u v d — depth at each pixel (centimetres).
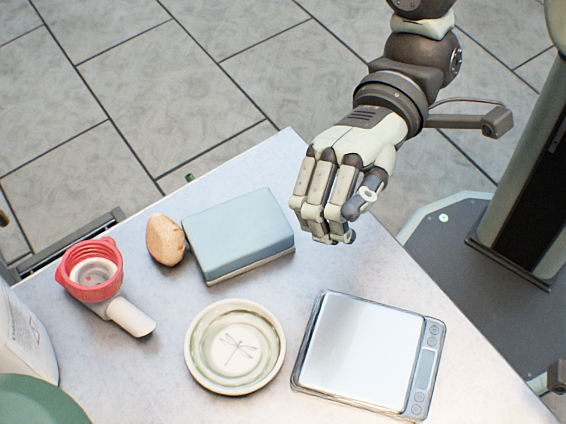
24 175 181.4
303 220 46.5
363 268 63.7
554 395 144.1
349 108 194.2
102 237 64.6
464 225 142.5
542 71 204.3
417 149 185.6
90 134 189.6
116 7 223.3
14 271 155.8
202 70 203.9
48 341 57.7
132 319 57.6
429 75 49.7
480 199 146.3
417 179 179.7
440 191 177.3
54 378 55.7
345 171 43.8
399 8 49.2
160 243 61.4
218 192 68.9
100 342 59.4
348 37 212.5
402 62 52.4
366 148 44.6
